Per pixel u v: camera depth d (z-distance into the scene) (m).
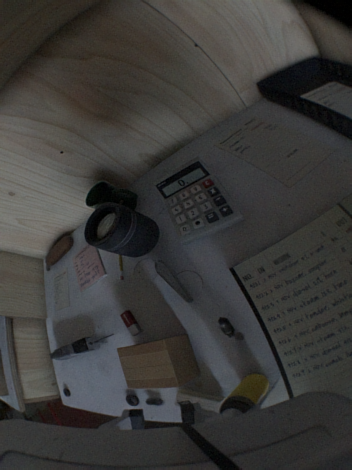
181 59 0.207
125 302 0.428
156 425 0.931
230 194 0.324
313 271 0.198
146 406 0.306
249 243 0.284
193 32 0.139
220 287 0.299
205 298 0.311
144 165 0.477
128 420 0.099
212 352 0.272
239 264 0.277
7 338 0.525
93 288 0.516
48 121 0.309
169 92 0.286
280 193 0.259
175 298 0.350
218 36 0.141
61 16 0.070
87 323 0.497
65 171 0.446
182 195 0.367
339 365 0.130
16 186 0.446
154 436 0.065
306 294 0.197
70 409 1.543
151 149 0.431
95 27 0.125
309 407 0.051
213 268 0.317
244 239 0.291
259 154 0.291
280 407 0.064
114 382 0.380
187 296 0.335
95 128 0.352
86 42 0.156
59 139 0.358
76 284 0.576
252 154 0.301
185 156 0.420
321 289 0.184
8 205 0.496
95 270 0.517
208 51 0.182
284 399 0.165
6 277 0.632
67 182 0.480
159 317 0.360
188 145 0.422
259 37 0.119
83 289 0.532
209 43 0.162
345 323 0.147
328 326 0.163
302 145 0.229
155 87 0.273
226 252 0.308
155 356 0.263
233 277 0.289
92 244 0.349
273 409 0.064
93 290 0.514
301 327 0.188
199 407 0.103
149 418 0.290
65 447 0.054
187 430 0.065
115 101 0.296
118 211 0.326
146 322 0.376
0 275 0.619
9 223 0.563
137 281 0.422
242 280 0.267
